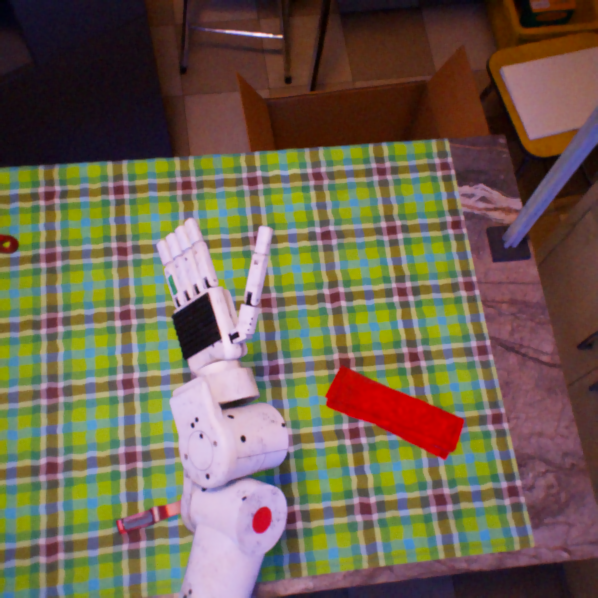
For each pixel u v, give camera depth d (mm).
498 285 1250
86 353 1169
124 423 1136
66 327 1181
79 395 1146
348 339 1202
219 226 1256
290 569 1079
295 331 1201
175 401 863
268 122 1844
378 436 1151
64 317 1187
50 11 1319
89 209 1252
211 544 848
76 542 1075
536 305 1242
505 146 1342
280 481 1120
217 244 1245
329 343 1197
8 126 1488
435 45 2395
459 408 1174
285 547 1089
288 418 1153
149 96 1672
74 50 1426
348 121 2026
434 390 1181
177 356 1176
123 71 1555
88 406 1141
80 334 1179
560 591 1857
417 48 2387
